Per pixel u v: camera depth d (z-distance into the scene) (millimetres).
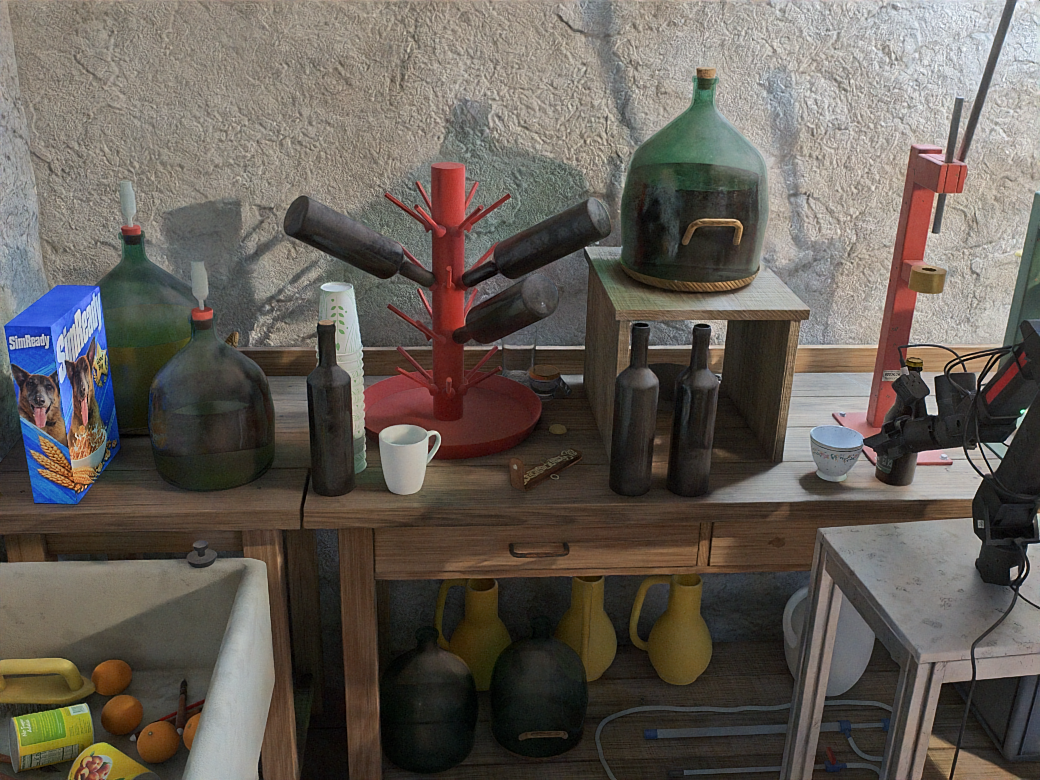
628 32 2119
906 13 2140
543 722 2351
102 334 1865
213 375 1763
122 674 1696
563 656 2230
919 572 1599
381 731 2211
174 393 1751
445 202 1915
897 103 2207
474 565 1891
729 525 1899
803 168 2253
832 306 2381
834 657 2381
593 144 2197
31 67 2060
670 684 2494
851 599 1611
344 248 1820
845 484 1904
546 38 2110
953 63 2186
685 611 2424
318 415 1755
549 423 2112
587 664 2394
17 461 1909
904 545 1670
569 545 1890
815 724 1824
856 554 1642
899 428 1791
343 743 2489
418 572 1893
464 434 2035
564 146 2195
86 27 2038
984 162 2270
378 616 2485
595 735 2318
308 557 2410
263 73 2094
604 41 2122
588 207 1801
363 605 1906
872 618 1549
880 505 1859
